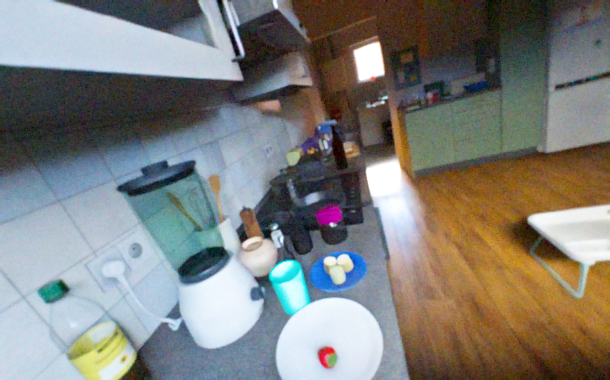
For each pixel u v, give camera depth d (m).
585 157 2.565
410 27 3.125
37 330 0.438
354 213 0.916
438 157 3.117
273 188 1.266
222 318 0.507
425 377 1.162
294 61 1.484
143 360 0.562
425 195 2.785
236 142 1.267
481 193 2.494
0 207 0.424
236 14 0.662
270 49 1.036
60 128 0.533
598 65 2.443
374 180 3.644
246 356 0.496
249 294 0.553
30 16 0.248
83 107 0.454
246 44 0.866
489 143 2.952
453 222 2.188
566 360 1.072
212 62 0.569
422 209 2.531
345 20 3.220
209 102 1.102
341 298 0.565
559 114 2.655
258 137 1.551
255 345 0.514
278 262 0.771
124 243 0.607
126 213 0.636
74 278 0.504
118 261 0.561
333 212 0.748
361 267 0.619
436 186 2.913
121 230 0.615
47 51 0.256
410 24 3.113
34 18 0.251
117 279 0.575
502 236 1.861
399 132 3.629
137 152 0.702
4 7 0.230
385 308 0.508
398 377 0.386
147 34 0.394
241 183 1.233
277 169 1.763
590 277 1.380
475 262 1.706
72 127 0.555
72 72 0.286
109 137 0.633
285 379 0.413
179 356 0.544
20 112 0.370
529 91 2.685
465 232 2.021
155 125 0.783
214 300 0.503
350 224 0.852
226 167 1.133
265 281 0.702
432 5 2.743
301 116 2.909
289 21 0.765
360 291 0.568
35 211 0.467
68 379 0.465
